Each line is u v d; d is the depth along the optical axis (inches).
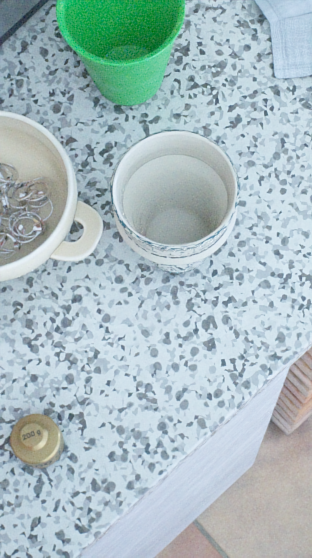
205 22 34.36
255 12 34.47
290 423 61.96
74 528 29.28
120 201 28.16
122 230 28.68
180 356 30.81
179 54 33.99
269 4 34.07
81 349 30.90
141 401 30.40
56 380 30.61
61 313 31.26
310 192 32.43
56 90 33.61
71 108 33.41
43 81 33.72
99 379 30.61
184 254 28.13
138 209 30.05
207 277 31.58
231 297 31.38
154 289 31.47
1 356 30.85
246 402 30.77
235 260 31.75
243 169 32.69
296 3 33.96
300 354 31.72
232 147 32.93
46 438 28.62
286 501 64.53
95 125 33.21
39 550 29.10
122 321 31.17
